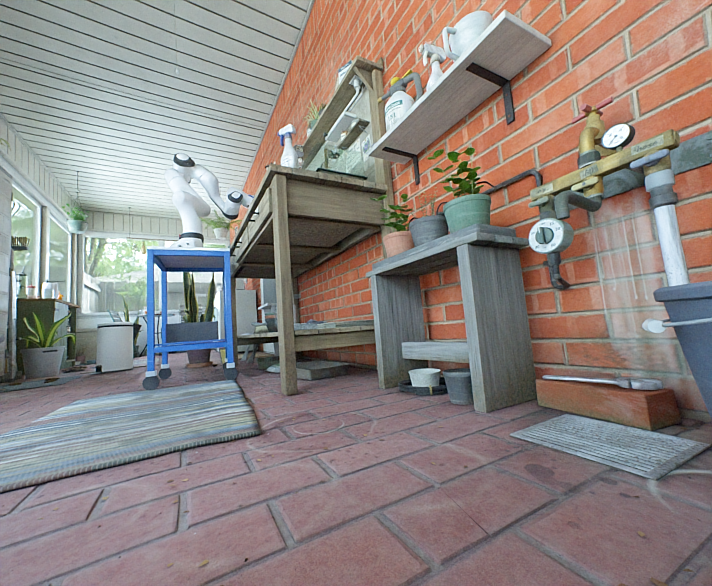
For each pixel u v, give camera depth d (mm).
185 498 450
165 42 2545
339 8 1952
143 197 5174
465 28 900
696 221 617
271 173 1200
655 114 667
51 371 2809
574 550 302
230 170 4545
